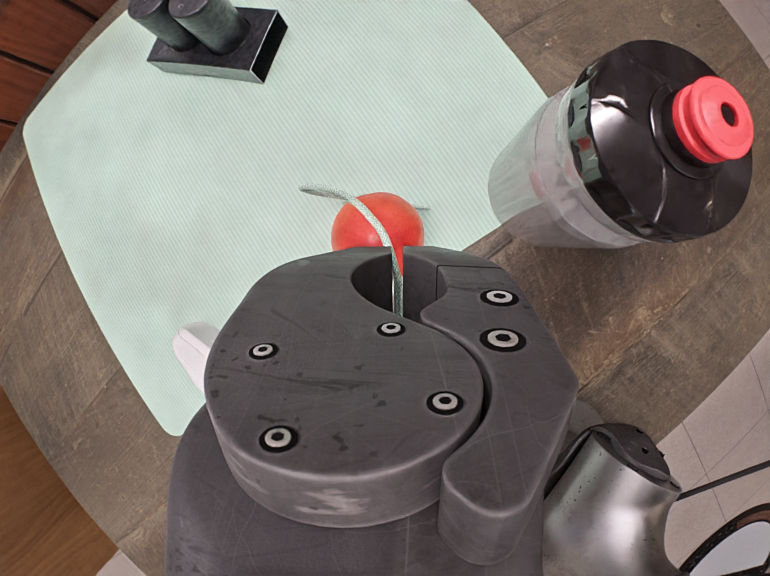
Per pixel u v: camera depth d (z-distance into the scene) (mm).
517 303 89
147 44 270
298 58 272
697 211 103
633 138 102
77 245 296
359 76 273
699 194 102
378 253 133
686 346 297
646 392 303
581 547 177
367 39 269
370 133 279
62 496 654
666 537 1155
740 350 295
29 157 285
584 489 191
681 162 99
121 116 280
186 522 51
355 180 284
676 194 103
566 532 186
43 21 279
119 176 287
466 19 264
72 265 298
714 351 296
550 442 51
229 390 61
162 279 297
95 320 308
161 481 327
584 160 115
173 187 287
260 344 74
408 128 278
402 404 59
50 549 530
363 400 60
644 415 305
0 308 312
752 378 1069
